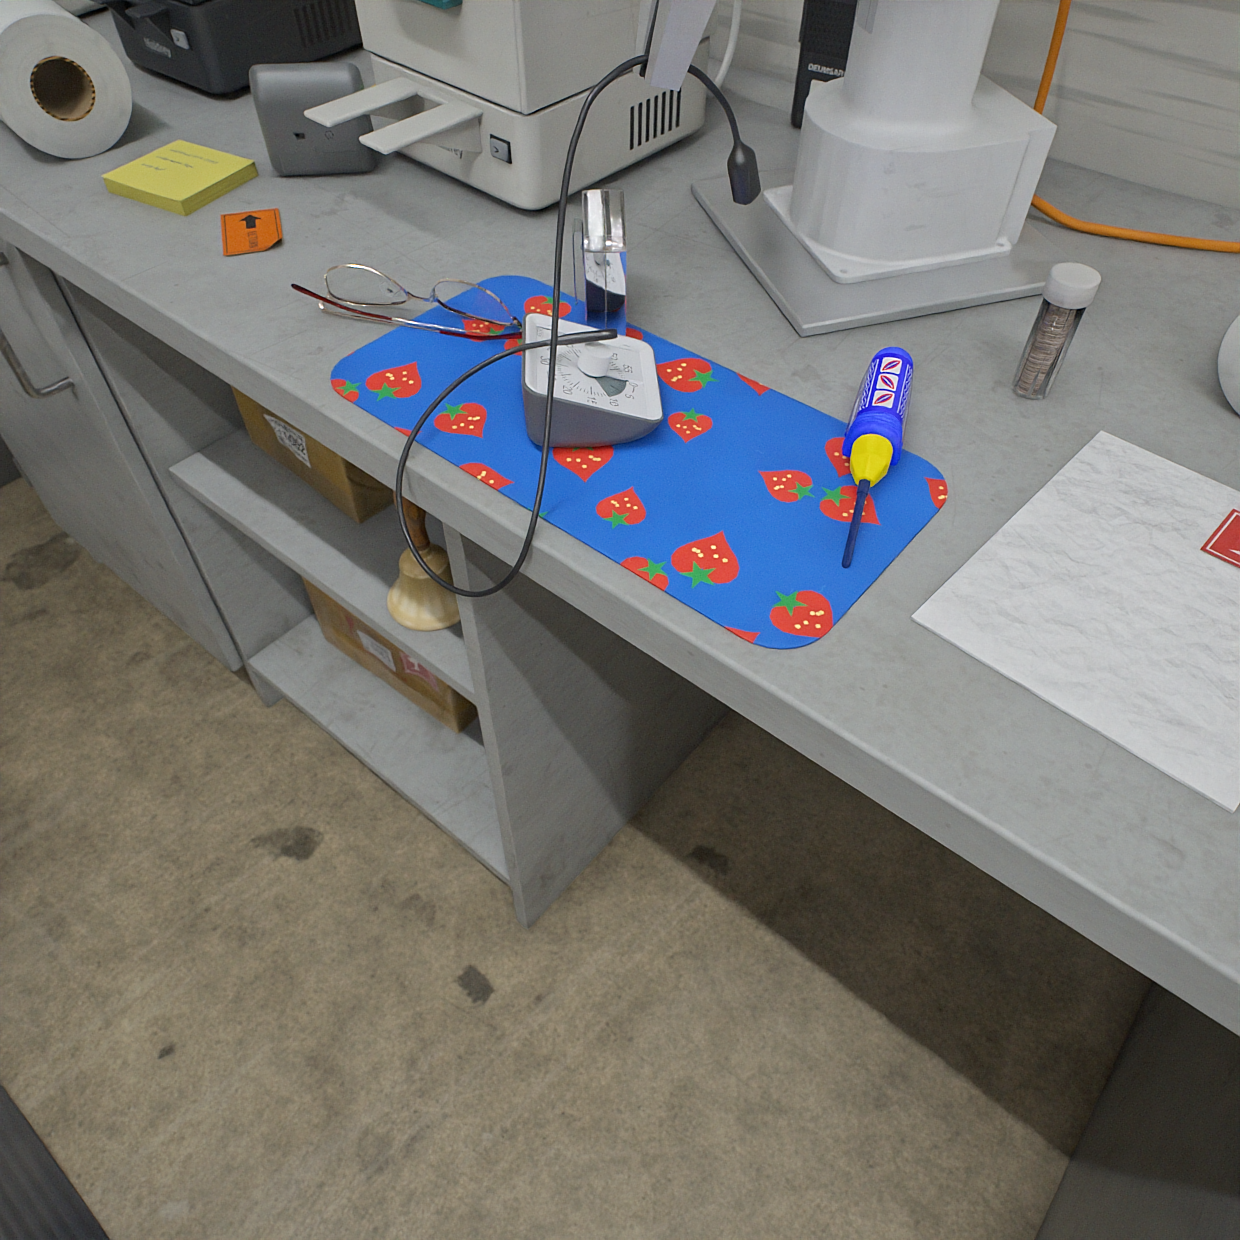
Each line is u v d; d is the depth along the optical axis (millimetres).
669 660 451
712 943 1111
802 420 531
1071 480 498
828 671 417
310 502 978
